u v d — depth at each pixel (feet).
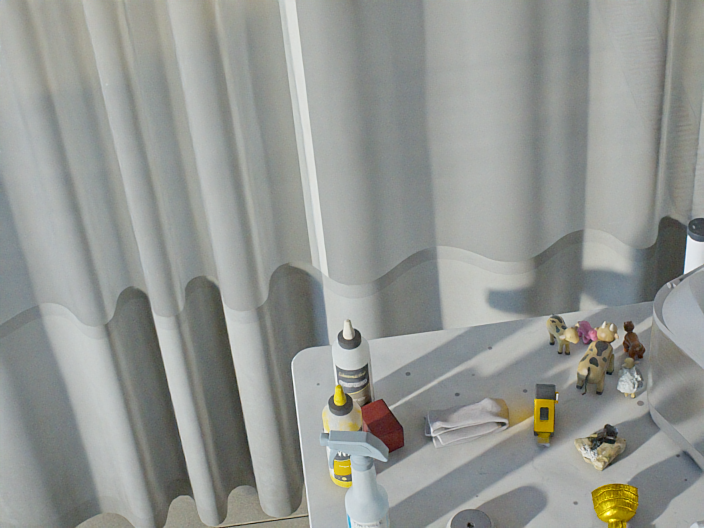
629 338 9.253
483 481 8.756
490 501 8.655
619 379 9.023
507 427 9.012
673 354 8.357
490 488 8.718
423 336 9.567
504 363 9.357
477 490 8.716
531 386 9.213
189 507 11.858
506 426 8.973
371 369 8.956
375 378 9.362
